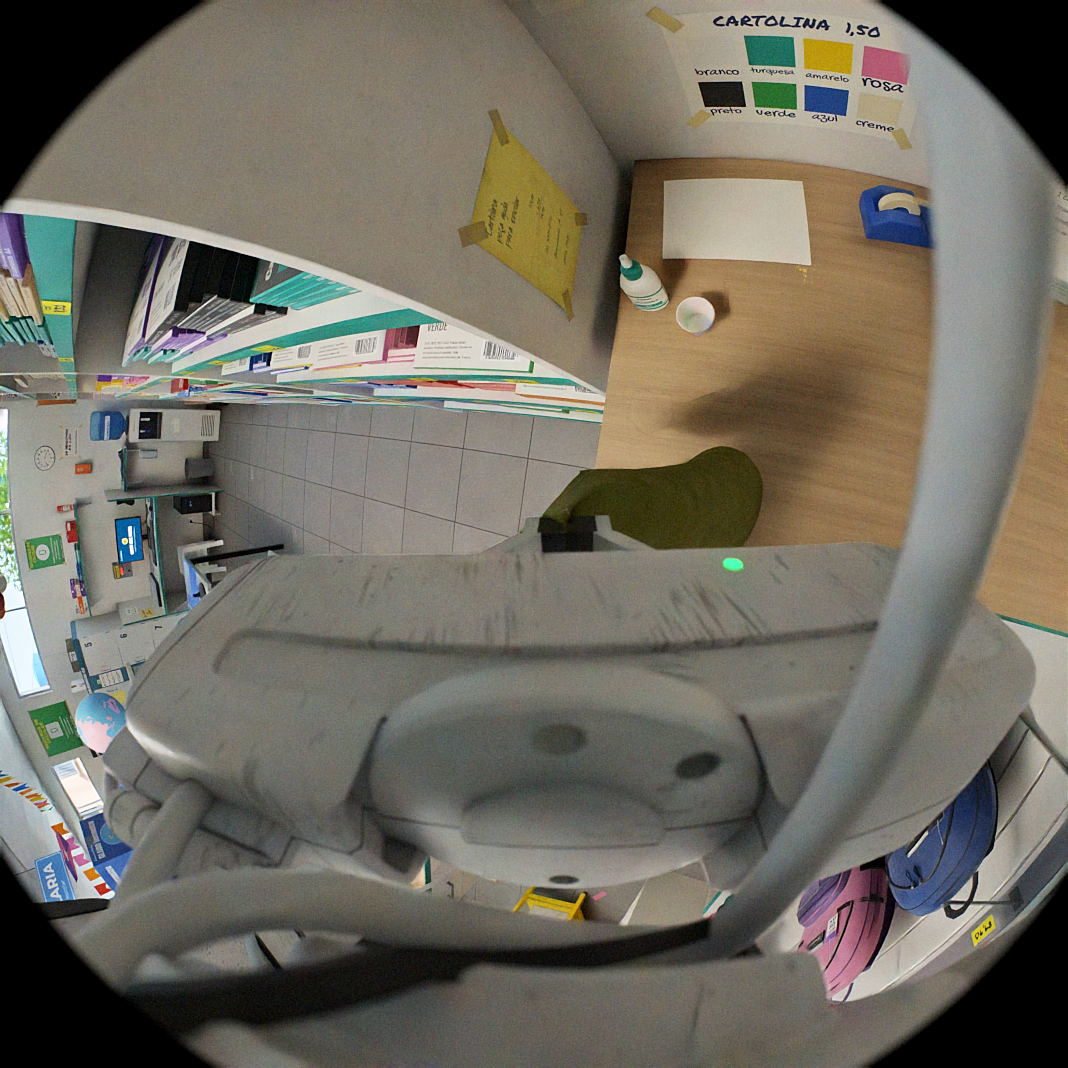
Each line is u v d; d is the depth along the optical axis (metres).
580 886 0.065
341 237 0.202
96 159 0.059
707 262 0.466
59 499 2.084
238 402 2.444
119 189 0.079
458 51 0.194
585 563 0.096
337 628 0.076
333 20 0.106
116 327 0.554
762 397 0.464
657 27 0.209
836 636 0.067
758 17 0.154
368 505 2.191
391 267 0.244
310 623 0.078
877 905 0.415
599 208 0.483
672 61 0.258
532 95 0.289
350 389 1.264
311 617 0.080
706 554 0.096
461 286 0.310
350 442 2.218
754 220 0.420
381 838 0.059
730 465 0.355
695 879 1.508
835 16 0.111
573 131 0.373
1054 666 0.334
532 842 0.051
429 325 0.567
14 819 0.803
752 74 0.240
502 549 0.124
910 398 0.367
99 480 2.451
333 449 2.307
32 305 0.166
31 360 0.382
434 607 0.083
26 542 1.794
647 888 1.469
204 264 0.292
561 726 0.052
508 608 0.082
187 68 0.066
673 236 0.479
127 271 0.523
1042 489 0.274
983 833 0.258
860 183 0.330
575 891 1.871
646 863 0.059
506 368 0.514
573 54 0.274
